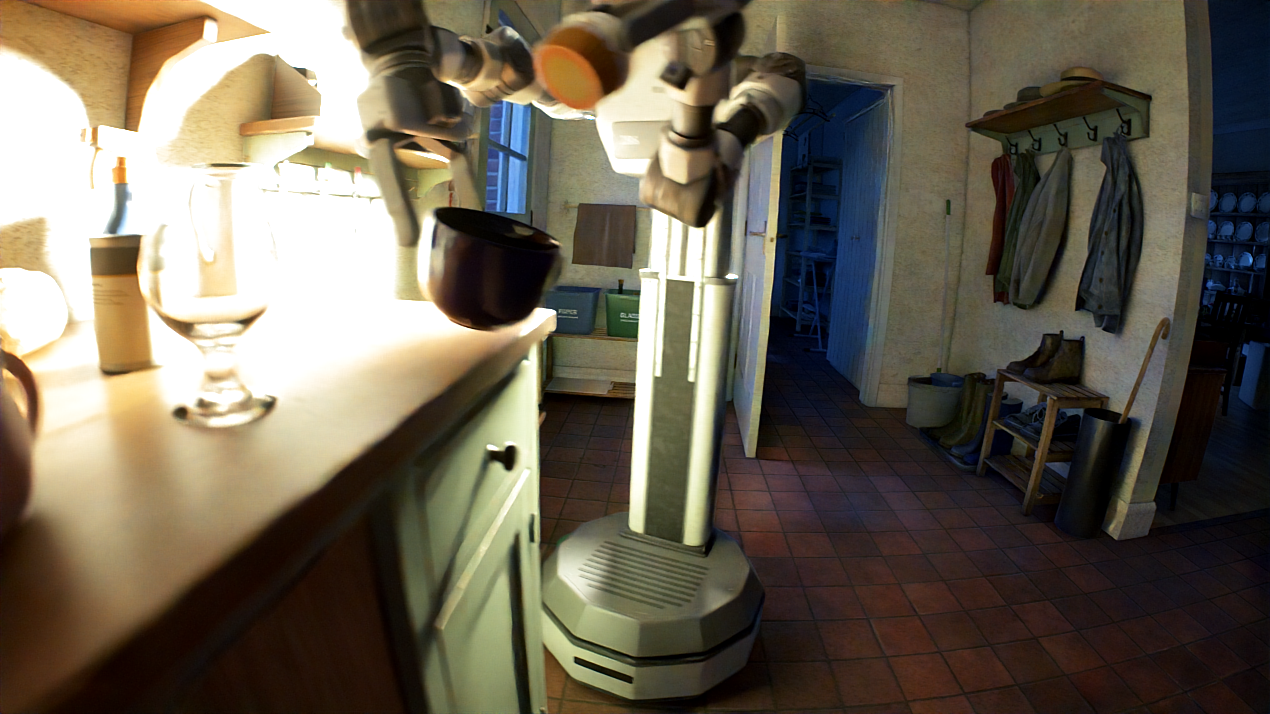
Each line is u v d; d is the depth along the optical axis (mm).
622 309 2942
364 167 1140
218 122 686
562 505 1916
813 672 1123
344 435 268
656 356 1209
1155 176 1507
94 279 293
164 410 259
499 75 682
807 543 1720
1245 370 3313
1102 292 1661
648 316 1208
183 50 489
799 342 5205
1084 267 1764
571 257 3189
